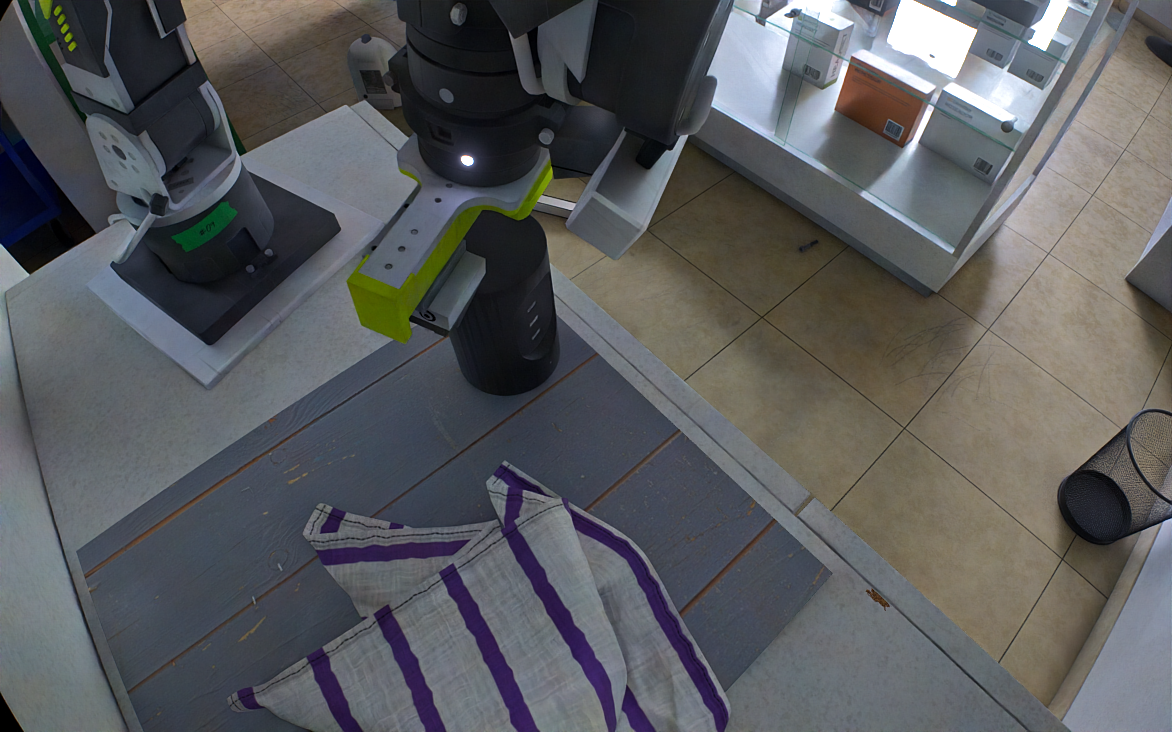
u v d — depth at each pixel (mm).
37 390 406
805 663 308
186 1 2809
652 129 194
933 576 1189
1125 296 1623
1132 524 1089
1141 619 969
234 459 374
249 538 344
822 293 1623
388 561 329
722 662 307
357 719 278
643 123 193
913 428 1386
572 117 242
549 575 315
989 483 1303
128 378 413
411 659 298
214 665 303
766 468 375
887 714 292
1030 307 1597
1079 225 1794
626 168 219
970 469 1324
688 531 348
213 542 342
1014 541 1225
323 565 324
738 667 306
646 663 307
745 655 309
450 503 358
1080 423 1386
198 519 350
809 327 1557
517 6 160
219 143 404
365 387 405
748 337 1540
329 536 329
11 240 1594
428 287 252
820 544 345
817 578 332
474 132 223
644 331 1553
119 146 333
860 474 1323
